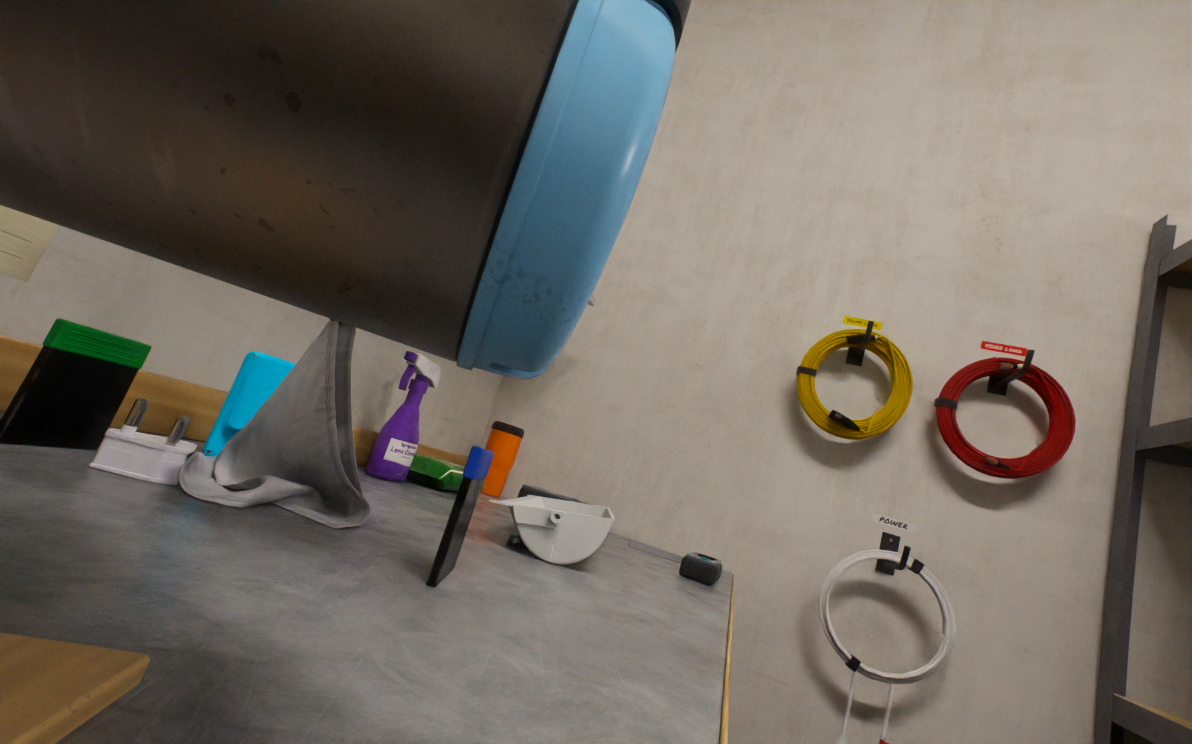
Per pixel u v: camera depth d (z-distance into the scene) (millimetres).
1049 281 1233
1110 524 1093
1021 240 1270
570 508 935
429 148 82
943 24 1460
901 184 1372
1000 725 1051
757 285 1392
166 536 308
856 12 1532
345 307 103
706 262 1442
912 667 1104
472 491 400
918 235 1329
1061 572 1090
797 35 1559
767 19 1597
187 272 663
